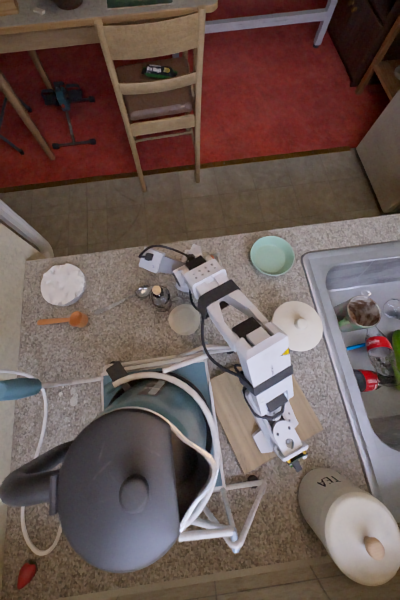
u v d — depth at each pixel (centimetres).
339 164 171.8
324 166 171.6
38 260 56.9
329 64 202.5
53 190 169.5
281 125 183.7
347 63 191.7
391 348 59.7
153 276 55.2
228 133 182.3
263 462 43.0
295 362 49.2
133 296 52.5
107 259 56.7
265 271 54.5
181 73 133.6
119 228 159.7
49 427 46.5
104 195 167.6
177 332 51.0
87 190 169.0
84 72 204.9
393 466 43.4
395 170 142.6
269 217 160.1
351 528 32.7
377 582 31.3
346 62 192.6
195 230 158.2
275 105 189.9
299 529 41.2
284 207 162.2
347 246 56.6
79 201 166.5
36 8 107.8
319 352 49.7
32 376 45.6
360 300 62.8
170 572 39.8
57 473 22.0
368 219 58.6
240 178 169.8
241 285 54.2
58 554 40.8
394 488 42.5
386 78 168.6
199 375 44.3
